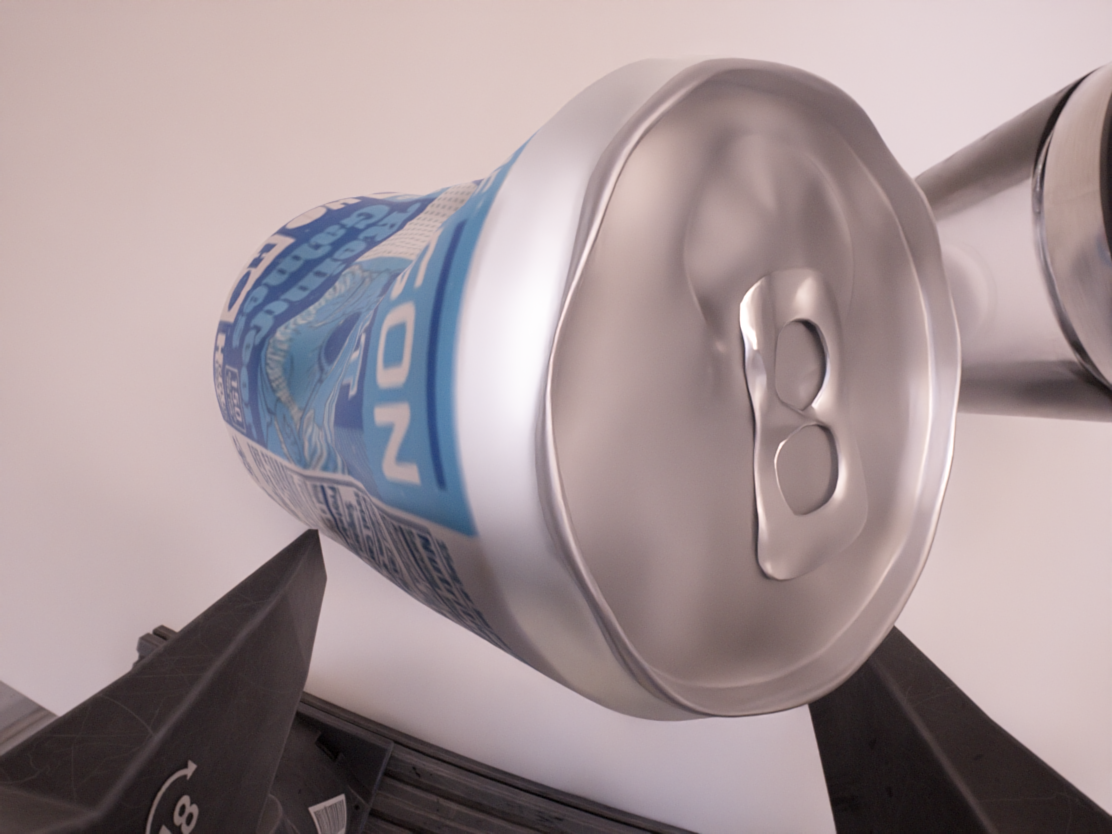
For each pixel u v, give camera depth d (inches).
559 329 2.18
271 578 3.89
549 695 11.75
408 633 11.71
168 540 11.66
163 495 11.63
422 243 4.40
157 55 11.32
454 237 2.54
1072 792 2.63
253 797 3.61
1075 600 11.69
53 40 11.29
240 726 3.45
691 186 2.59
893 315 3.40
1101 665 11.75
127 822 2.51
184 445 11.60
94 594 11.71
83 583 11.70
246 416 4.68
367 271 4.37
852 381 3.22
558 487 2.21
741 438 2.84
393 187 11.43
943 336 3.63
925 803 2.96
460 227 2.53
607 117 2.43
